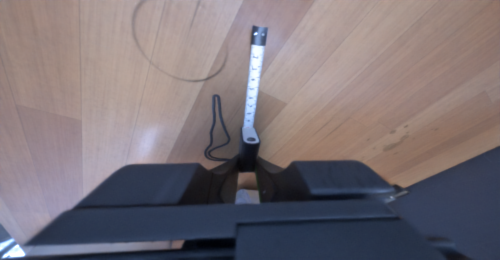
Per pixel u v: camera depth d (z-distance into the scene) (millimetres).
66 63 84
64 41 77
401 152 192
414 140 178
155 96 102
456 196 230
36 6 68
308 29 87
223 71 97
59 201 169
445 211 231
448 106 146
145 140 127
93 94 96
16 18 69
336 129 148
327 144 162
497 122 175
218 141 138
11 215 175
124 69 89
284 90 112
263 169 75
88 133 115
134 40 81
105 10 71
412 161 212
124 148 130
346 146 169
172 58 88
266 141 146
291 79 107
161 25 78
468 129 177
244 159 103
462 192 227
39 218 188
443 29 97
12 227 194
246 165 106
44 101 95
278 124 134
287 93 114
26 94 91
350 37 93
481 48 110
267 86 108
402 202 278
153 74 93
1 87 87
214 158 151
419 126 161
